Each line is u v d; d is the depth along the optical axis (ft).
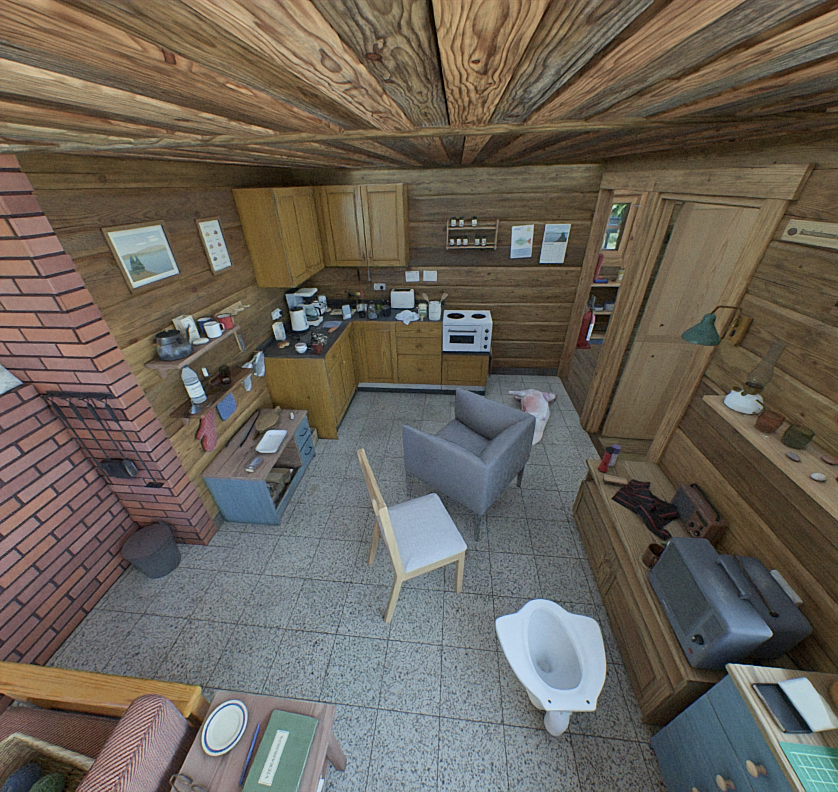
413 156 7.145
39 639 5.976
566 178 10.688
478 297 12.979
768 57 1.464
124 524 7.467
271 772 3.497
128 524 7.562
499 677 5.774
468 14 1.008
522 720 5.305
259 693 5.668
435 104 2.316
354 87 1.747
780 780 3.021
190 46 1.250
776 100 2.497
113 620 6.677
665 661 4.829
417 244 12.191
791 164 4.568
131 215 5.829
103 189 5.378
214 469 7.752
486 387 13.808
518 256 12.047
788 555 4.499
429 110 2.508
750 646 3.834
